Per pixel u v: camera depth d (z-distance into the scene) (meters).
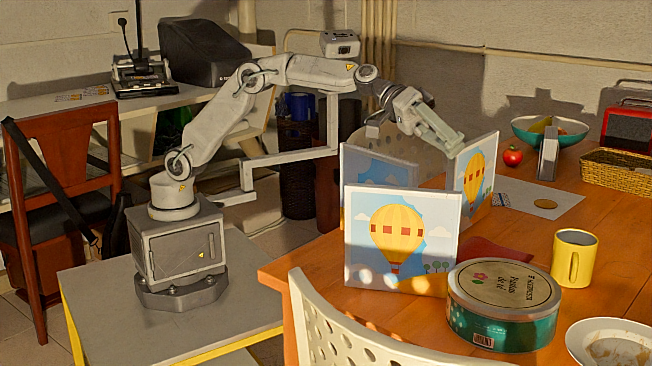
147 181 2.752
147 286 1.426
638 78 2.121
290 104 3.162
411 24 2.673
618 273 1.205
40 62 2.492
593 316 1.062
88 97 2.468
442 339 1.001
